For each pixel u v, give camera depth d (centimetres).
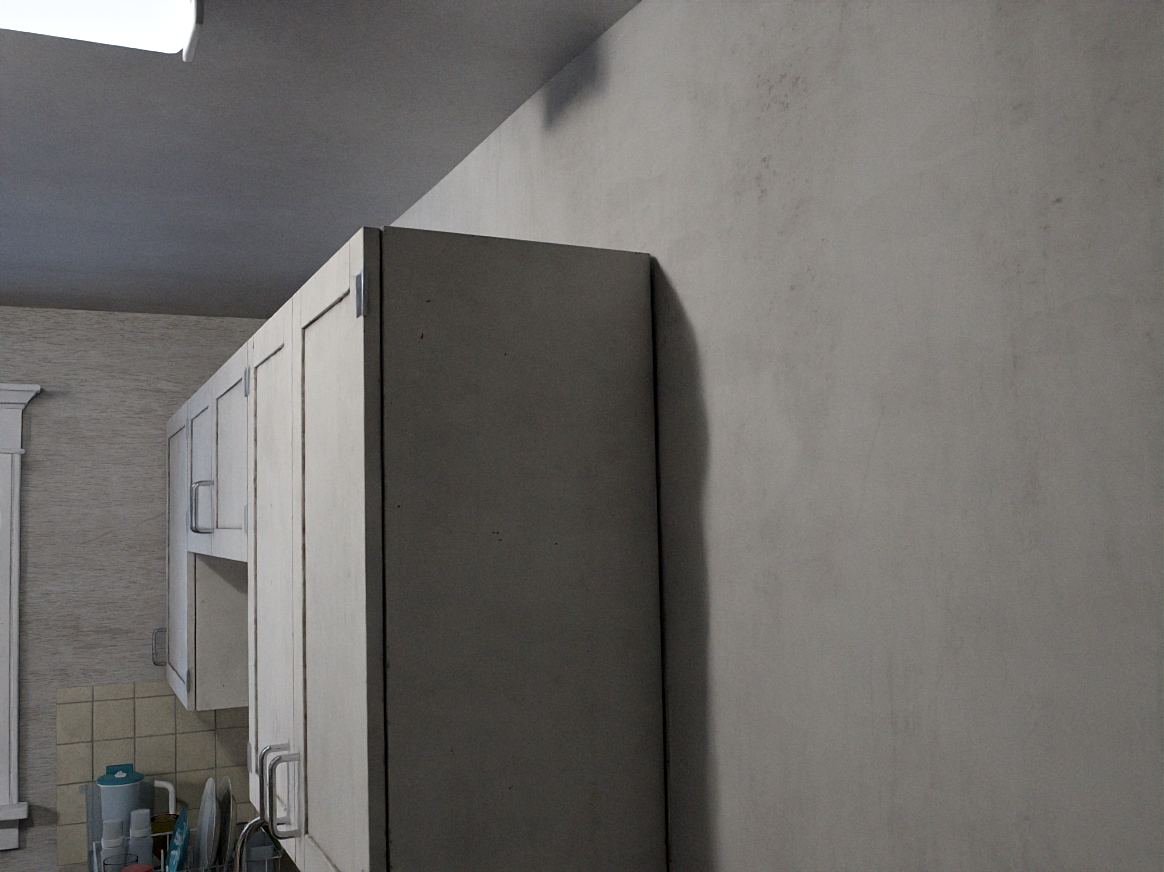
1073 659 71.0
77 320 294.8
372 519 105.1
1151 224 66.2
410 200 203.5
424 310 108.9
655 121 122.7
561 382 115.4
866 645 89.5
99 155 173.6
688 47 116.4
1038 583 73.7
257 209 207.6
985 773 77.6
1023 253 75.3
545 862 110.1
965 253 80.2
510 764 109.2
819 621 95.1
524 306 114.2
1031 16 74.7
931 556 83.0
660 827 116.6
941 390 82.3
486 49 138.9
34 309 290.0
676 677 116.9
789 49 100.1
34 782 280.5
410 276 108.5
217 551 201.0
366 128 165.2
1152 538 65.9
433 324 109.3
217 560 252.1
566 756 112.2
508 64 143.8
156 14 114.6
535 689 111.2
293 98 152.3
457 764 106.6
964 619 79.8
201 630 249.1
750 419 105.1
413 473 107.0
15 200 197.0
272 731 150.8
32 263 244.4
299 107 155.7
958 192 80.9
